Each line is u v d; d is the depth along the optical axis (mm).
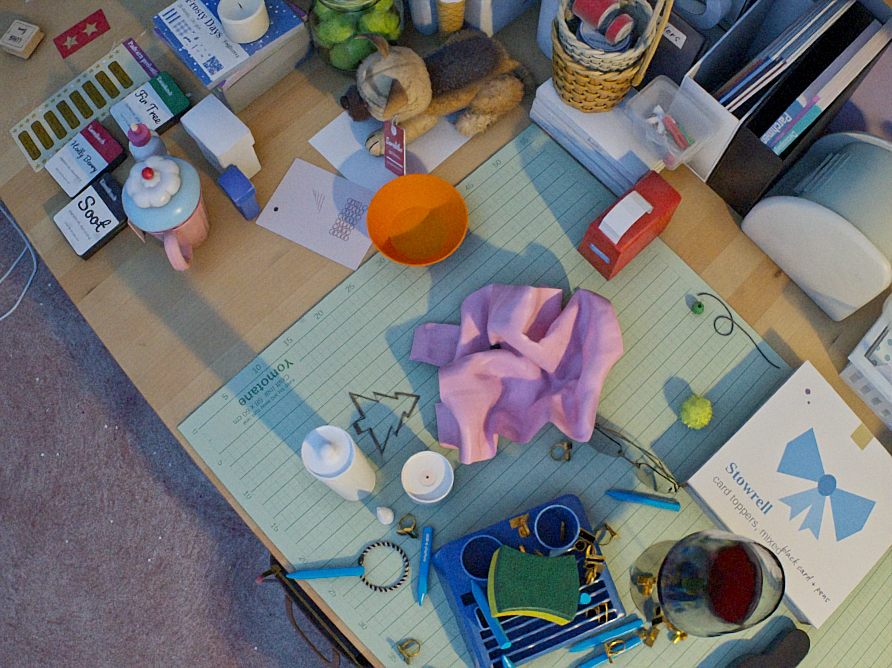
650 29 864
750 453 889
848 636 866
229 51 989
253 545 1626
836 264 901
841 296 934
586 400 875
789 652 839
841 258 885
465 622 834
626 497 911
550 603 777
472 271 1006
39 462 1670
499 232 1022
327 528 910
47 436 1689
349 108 999
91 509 1642
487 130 1070
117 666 1539
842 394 961
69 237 1000
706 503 874
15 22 1105
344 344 977
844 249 870
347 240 1019
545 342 889
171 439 1692
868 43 801
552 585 789
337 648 1201
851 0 811
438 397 958
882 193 865
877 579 886
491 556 890
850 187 881
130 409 1711
